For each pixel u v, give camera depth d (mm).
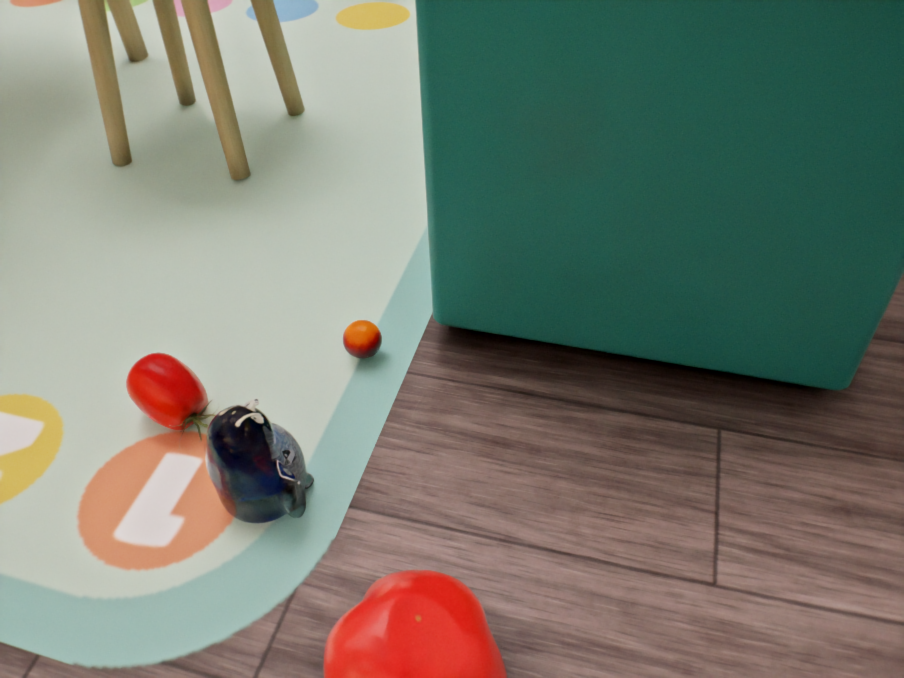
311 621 533
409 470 627
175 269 827
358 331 691
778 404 670
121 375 711
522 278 656
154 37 1310
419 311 769
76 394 694
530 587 549
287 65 1026
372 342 694
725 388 686
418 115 1073
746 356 650
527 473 622
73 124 1081
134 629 528
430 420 666
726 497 601
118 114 946
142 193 941
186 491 614
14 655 515
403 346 732
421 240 856
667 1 473
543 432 653
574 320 673
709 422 657
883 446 633
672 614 531
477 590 548
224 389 696
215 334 750
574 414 667
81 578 557
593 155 559
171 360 647
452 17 516
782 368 648
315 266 826
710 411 666
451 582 474
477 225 630
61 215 910
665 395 681
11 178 977
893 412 660
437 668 422
